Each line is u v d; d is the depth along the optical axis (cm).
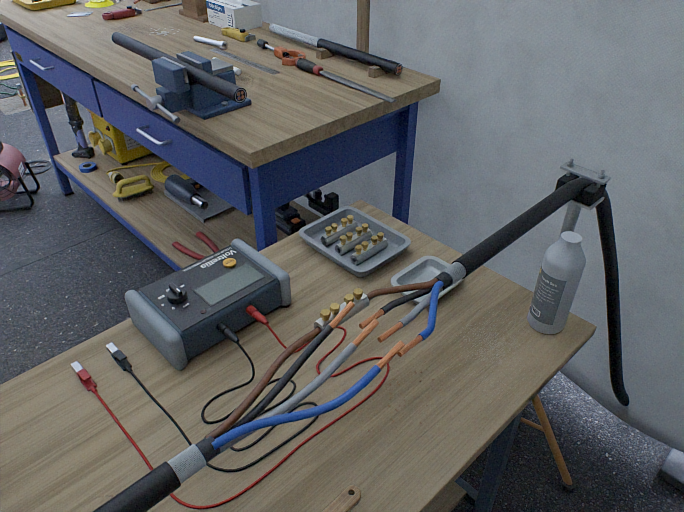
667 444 154.3
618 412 161.1
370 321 78.7
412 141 164.5
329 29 186.5
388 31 168.4
